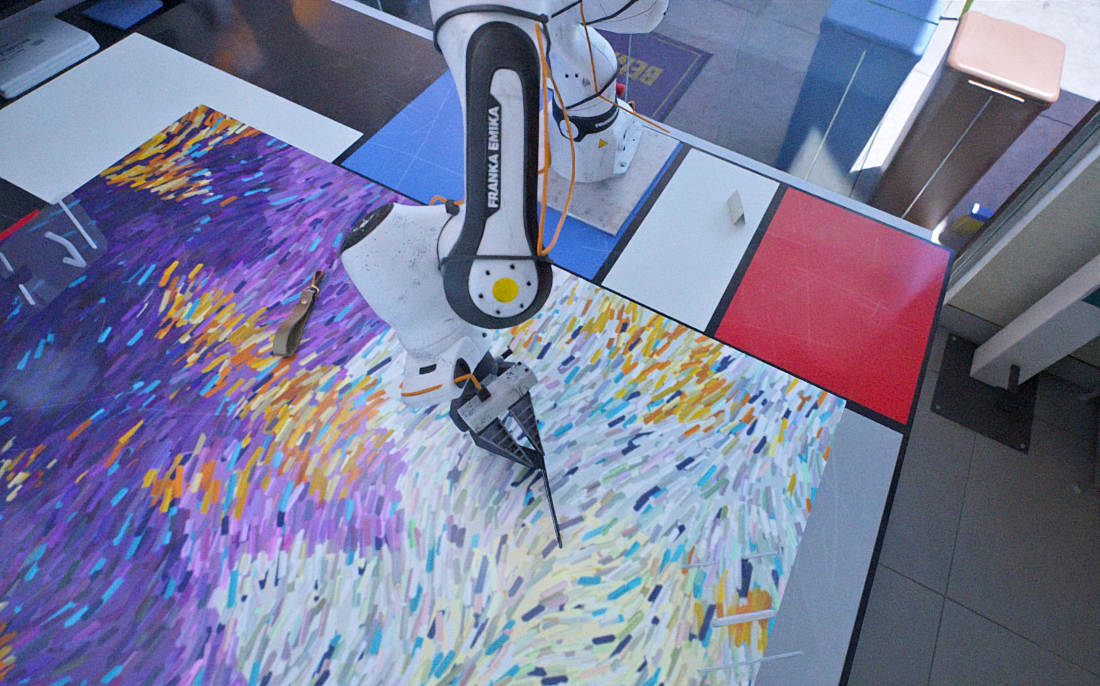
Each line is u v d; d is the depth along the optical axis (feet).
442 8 1.503
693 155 3.794
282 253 3.144
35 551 2.318
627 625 2.347
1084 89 8.509
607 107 3.197
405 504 2.521
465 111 1.506
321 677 2.177
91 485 2.461
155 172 3.364
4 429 2.552
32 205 3.181
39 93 3.621
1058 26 9.352
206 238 3.155
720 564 2.495
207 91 3.747
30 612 2.211
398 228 1.741
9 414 2.587
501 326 1.715
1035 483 5.278
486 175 1.518
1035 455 5.421
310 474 2.555
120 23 5.164
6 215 3.134
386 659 2.222
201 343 2.835
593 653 2.287
